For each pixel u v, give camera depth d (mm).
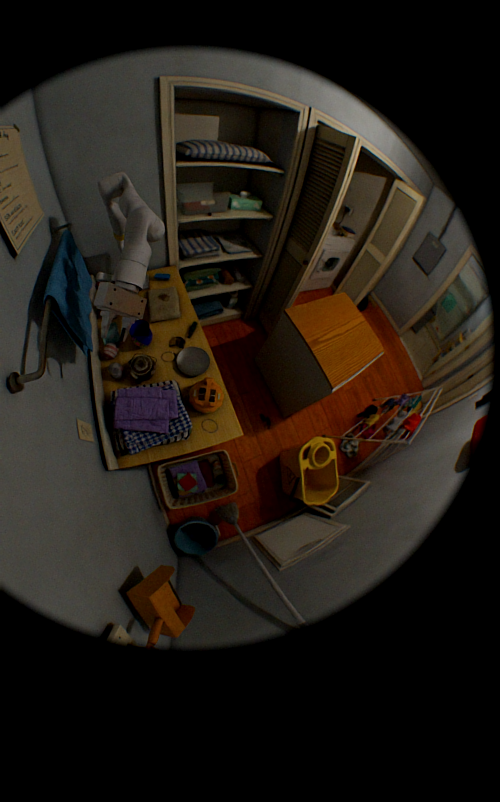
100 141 513
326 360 1086
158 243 1143
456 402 627
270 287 1794
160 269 1284
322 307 1297
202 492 1310
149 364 859
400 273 1801
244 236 1591
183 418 749
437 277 1130
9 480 212
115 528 493
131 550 491
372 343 1149
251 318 2193
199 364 951
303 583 347
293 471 1198
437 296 1216
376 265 1551
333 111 344
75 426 570
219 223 1516
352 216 1658
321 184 778
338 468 1377
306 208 998
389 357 1953
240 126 759
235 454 1534
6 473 213
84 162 579
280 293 1674
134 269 419
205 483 1343
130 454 683
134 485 920
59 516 287
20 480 239
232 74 259
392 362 1913
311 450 1121
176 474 1378
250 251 1449
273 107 487
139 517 758
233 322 2181
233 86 327
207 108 623
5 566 75
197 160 790
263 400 1761
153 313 1047
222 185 1201
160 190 843
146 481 1196
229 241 1508
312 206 948
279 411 1705
